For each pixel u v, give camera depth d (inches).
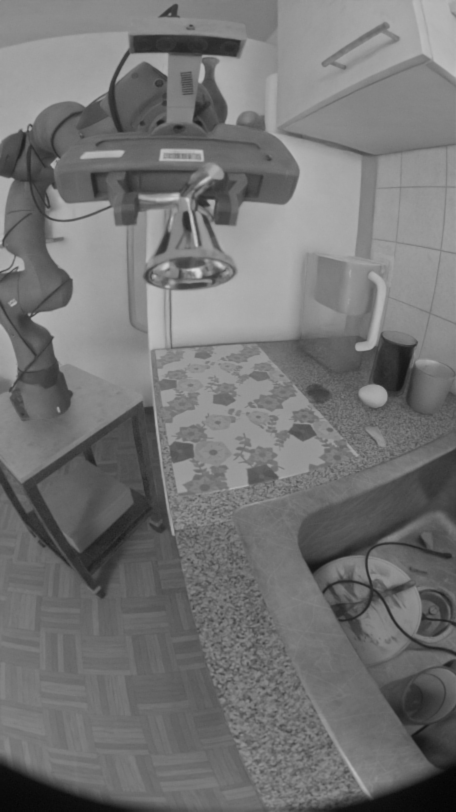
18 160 18.11
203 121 9.64
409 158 22.76
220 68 37.50
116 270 60.82
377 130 19.57
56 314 59.92
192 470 13.88
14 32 28.84
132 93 8.28
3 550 30.61
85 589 29.10
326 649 5.42
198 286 8.32
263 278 29.08
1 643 15.49
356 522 13.53
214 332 29.62
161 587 32.05
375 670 6.88
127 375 69.70
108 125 10.79
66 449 23.41
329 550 13.97
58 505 31.65
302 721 2.93
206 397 20.50
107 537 32.00
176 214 7.05
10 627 18.63
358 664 4.61
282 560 9.21
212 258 6.40
